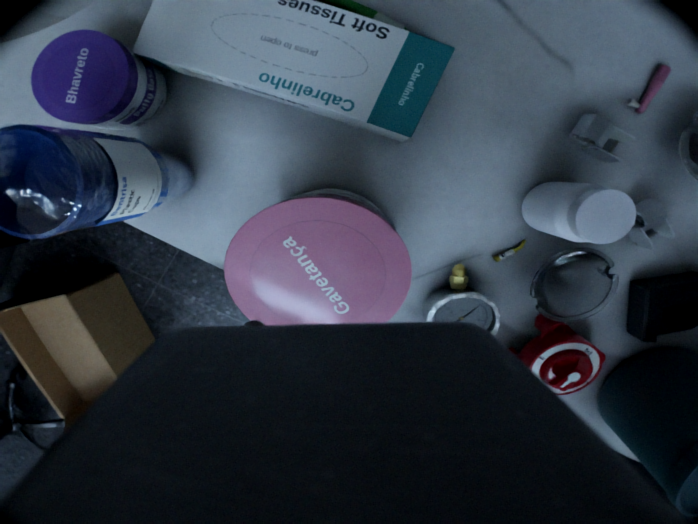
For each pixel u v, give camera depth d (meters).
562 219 0.295
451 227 0.371
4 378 1.569
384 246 0.225
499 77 0.322
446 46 0.271
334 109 0.288
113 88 0.264
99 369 1.534
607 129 0.304
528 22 0.304
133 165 0.228
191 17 0.262
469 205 0.363
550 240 0.375
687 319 0.372
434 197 0.361
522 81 0.323
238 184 0.357
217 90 0.327
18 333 1.387
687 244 0.375
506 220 0.368
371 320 0.243
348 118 0.300
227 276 0.232
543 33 0.307
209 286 1.404
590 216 0.274
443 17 0.304
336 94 0.284
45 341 1.489
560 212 0.294
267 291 0.235
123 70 0.260
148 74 0.289
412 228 0.371
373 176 0.354
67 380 1.552
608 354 0.423
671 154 0.343
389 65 0.276
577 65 0.316
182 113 0.334
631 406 0.375
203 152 0.346
